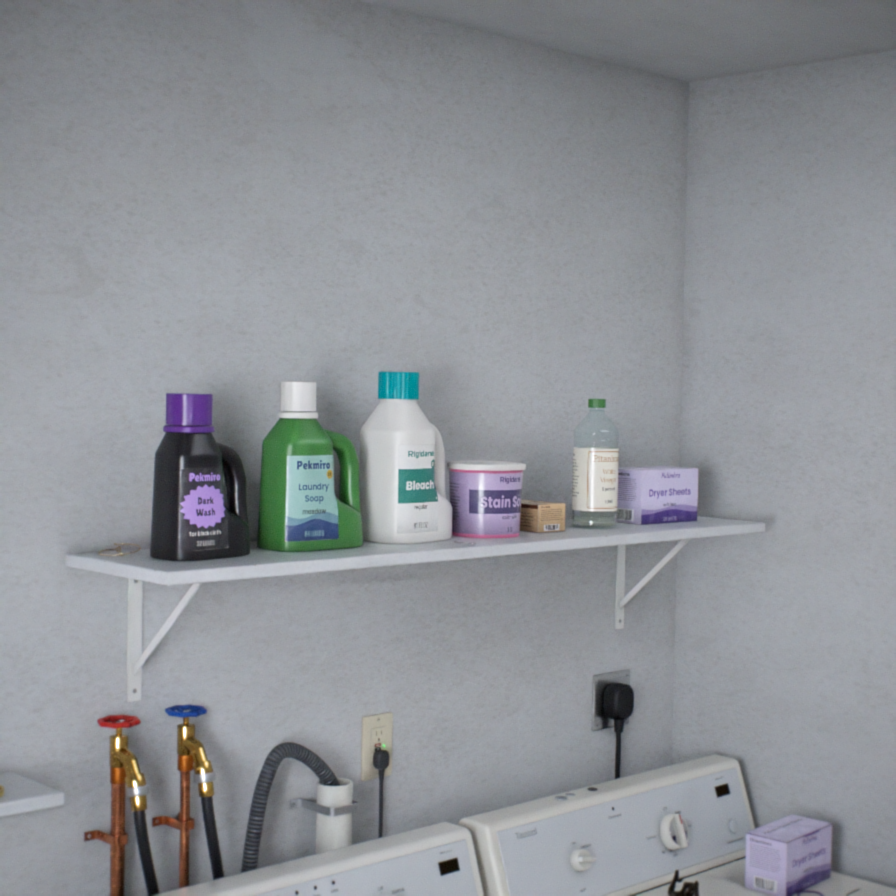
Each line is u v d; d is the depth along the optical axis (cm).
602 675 312.8
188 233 239.2
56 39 222.0
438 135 275.2
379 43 264.6
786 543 309.1
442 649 281.6
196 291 240.7
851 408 297.9
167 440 221.7
